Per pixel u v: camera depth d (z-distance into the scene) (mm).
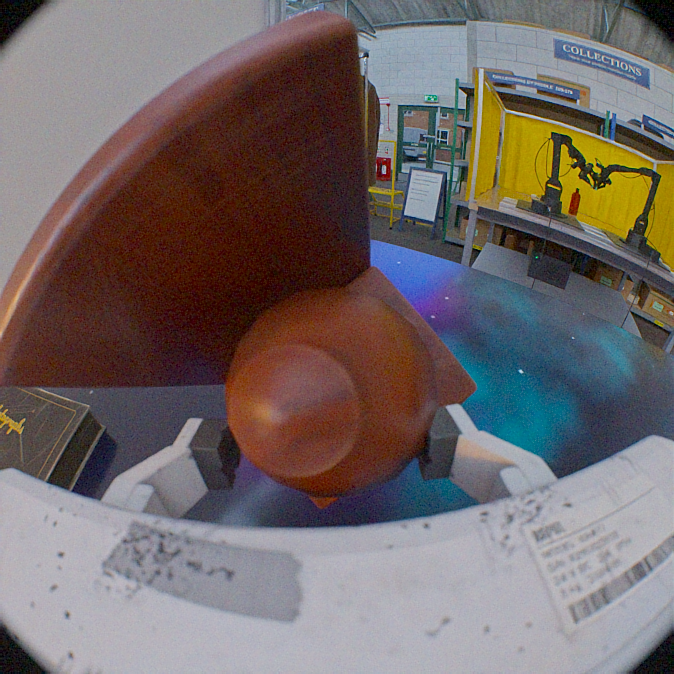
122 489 53
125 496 51
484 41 1774
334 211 81
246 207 56
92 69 230
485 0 2533
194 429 81
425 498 204
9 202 228
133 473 59
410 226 3514
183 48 337
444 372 135
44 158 252
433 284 483
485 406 276
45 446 173
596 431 231
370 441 57
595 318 411
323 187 67
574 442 226
